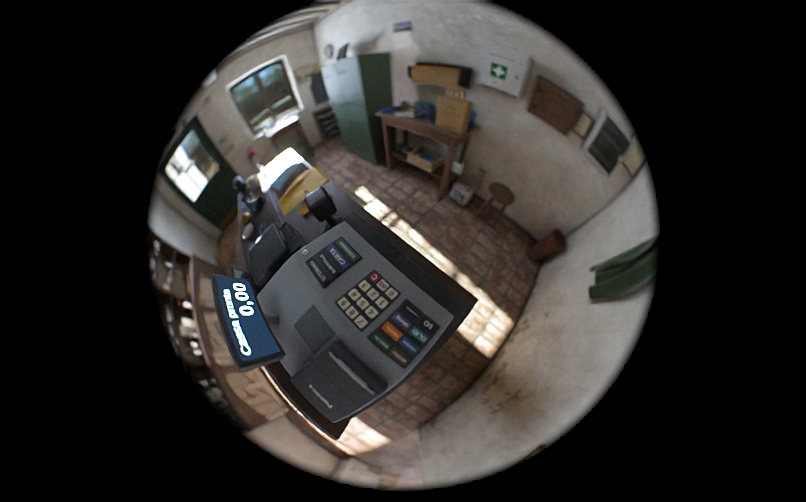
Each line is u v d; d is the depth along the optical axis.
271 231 0.358
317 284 0.255
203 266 0.807
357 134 1.730
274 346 0.141
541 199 1.081
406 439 0.535
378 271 0.295
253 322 0.141
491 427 0.278
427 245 1.467
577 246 0.780
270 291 0.241
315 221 0.528
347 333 0.214
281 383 0.181
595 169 0.428
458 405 0.684
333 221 0.473
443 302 0.294
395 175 1.933
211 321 0.543
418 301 0.269
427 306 0.265
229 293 0.132
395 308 0.255
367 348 0.203
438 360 0.990
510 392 0.462
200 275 0.687
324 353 0.172
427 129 1.080
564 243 0.943
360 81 0.931
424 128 1.090
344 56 0.767
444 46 0.506
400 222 1.591
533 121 0.650
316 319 0.222
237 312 0.124
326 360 0.166
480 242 1.464
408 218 1.612
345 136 1.953
